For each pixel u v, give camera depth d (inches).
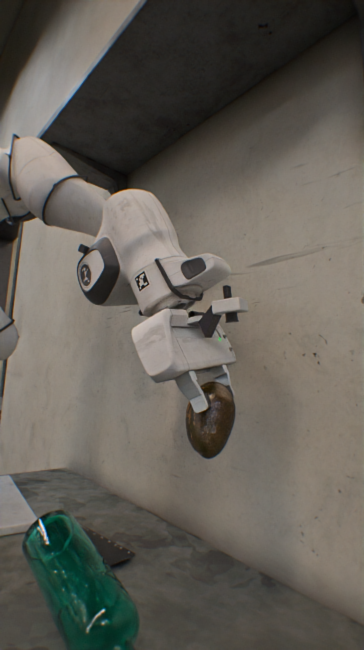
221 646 15.06
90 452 39.42
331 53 22.72
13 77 98.46
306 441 20.73
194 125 32.02
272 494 21.94
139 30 23.35
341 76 21.98
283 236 23.77
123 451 34.63
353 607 17.69
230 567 21.64
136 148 35.73
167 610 17.27
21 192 25.09
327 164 21.97
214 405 17.12
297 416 21.36
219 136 29.91
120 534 25.38
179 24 22.80
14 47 103.50
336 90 22.12
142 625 16.11
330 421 19.82
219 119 30.18
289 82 25.01
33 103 77.87
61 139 34.90
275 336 23.26
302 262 22.44
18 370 61.76
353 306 19.67
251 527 22.76
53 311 52.94
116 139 34.50
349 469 18.73
